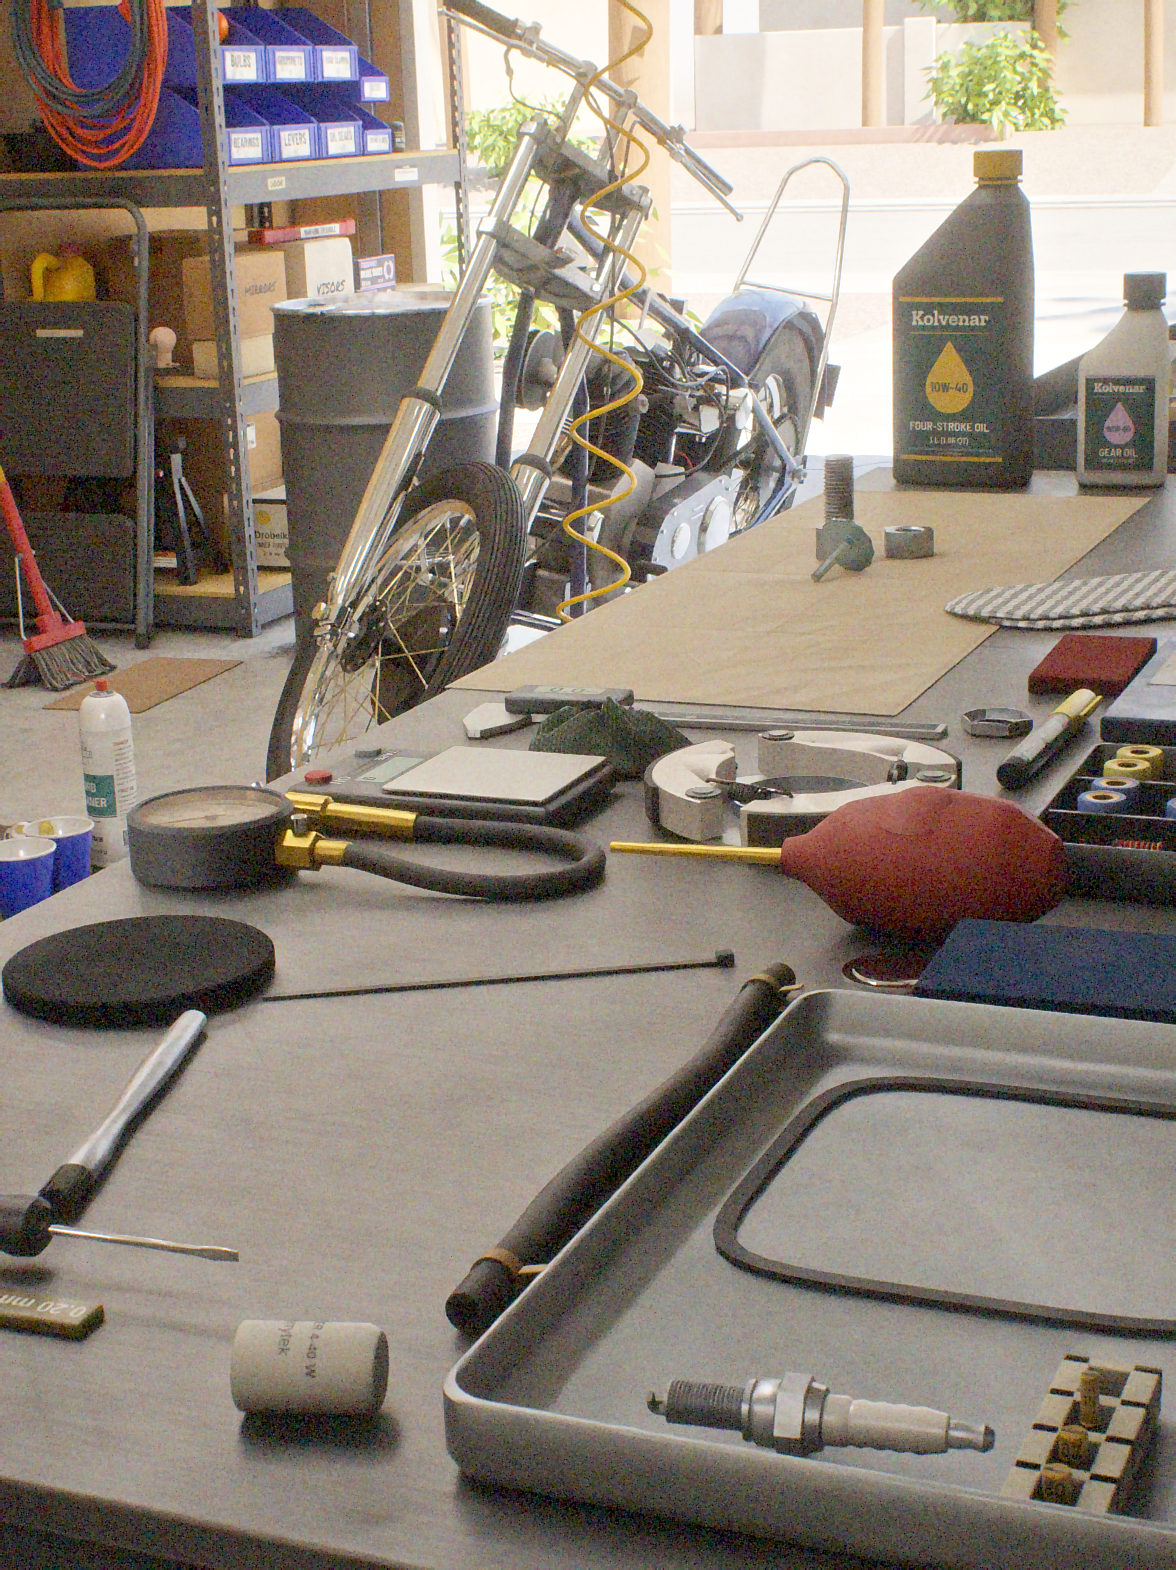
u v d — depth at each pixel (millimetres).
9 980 855
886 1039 773
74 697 5034
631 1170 706
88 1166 703
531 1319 589
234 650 5435
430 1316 625
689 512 4851
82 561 5504
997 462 1845
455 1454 547
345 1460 561
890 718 1194
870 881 871
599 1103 753
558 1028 815
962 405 1843
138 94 5262
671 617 1436
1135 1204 666
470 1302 612
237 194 5363
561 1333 603
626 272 4609
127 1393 593
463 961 881
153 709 4930
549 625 4655
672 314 4895
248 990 852
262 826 971
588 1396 578
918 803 871
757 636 1379
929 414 1856
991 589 1440
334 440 5123
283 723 4189
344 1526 535
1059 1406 543
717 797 995
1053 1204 668
